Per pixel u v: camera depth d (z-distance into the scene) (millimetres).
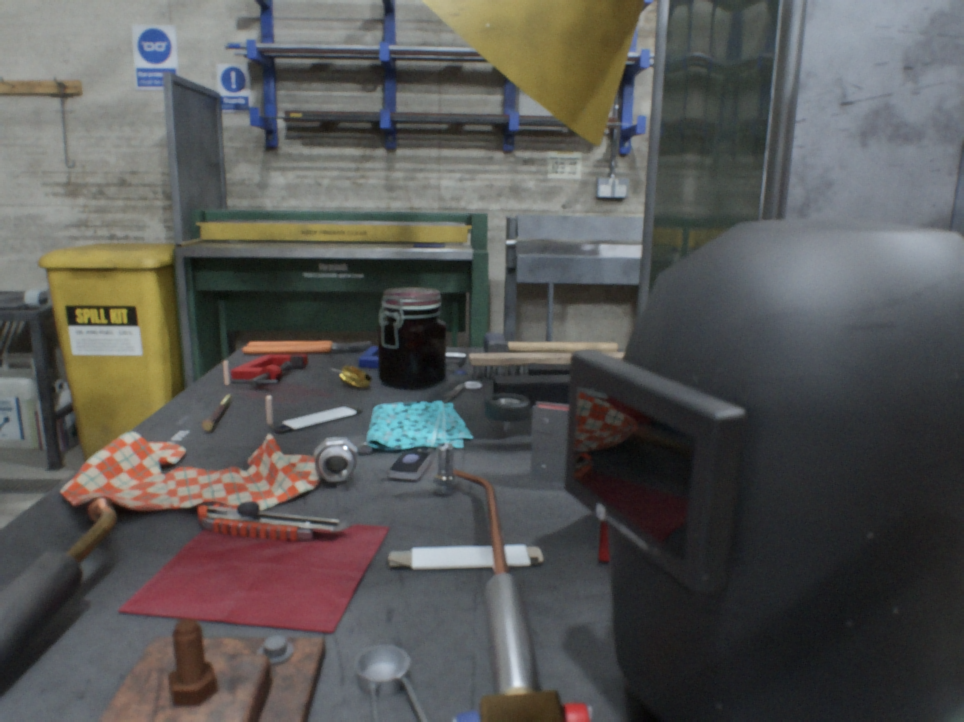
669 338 358
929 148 1354
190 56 3158
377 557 617
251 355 1347
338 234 2896
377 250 2687
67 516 677
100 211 3302
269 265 2862
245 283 2875
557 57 640
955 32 1303
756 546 328
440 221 2986
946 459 306
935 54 1312
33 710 422
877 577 316
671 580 359
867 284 314
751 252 351
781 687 341
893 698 338
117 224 3320
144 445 783
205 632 506
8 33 3099
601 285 3483
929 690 341
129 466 761
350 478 784
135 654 479
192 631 382
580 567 606
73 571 510
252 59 2913
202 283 2868
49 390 2875
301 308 3084
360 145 3282
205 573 579
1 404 3107
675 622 363
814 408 308
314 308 3086
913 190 1373
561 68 646
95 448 2879
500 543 604
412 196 3347
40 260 2646
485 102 3258
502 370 1207
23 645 454
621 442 367
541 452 782
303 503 719
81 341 2747
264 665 424
